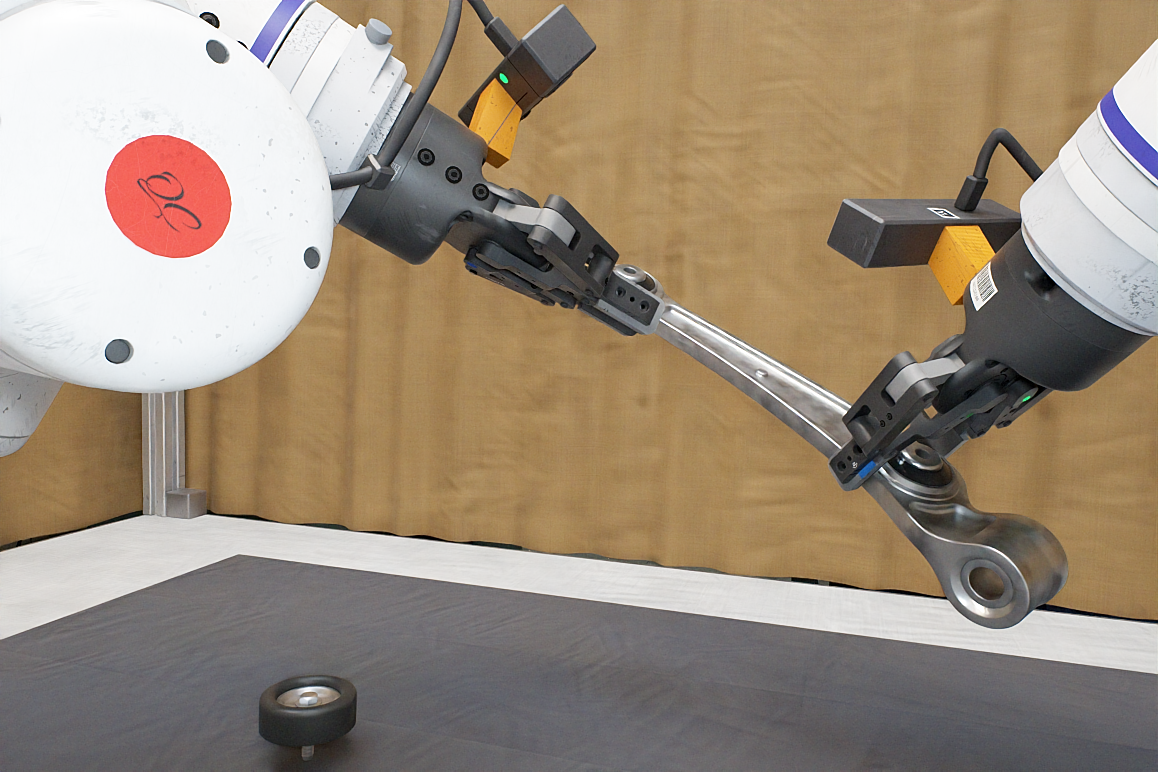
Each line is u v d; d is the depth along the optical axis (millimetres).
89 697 625
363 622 795
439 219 404
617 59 1011
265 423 1193
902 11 902
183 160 209
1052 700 665
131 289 203
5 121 183
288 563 979
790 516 976
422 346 1108
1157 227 322
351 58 376
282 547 1051
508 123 436
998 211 470
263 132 224
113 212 199
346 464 1160
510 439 1088
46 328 192
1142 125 320
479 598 873
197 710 609
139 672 670
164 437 1183
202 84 212
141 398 1220
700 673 698
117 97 198
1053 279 363
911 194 909
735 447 983
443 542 1096
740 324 976
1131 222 328
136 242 203
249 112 221
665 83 993
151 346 207
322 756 549
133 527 1129
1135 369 858
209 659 700
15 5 190
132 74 200
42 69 187
